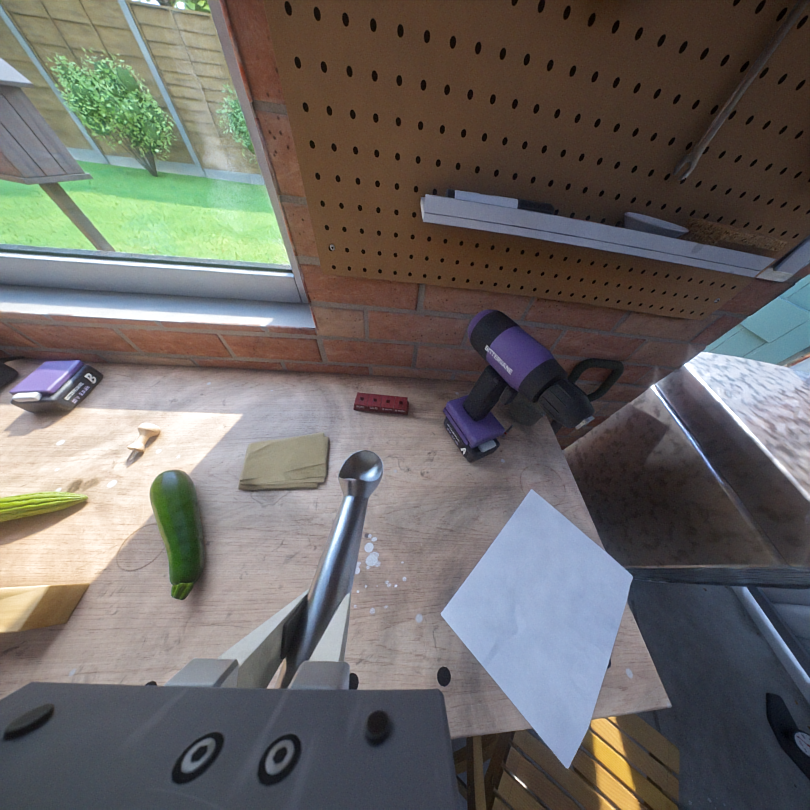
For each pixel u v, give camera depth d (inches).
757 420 19.42
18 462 13.73
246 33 7.47
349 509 6.53
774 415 20.22
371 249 12.63
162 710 1.98
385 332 18.36
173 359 19.80
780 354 31.90
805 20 6.94
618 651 11.66
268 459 15.56
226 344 18.86
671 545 22.23
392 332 18.38
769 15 6.89
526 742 20.04
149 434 15.35
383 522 14.36
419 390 21.63
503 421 20.51
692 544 20.56
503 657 11.08
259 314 18.42
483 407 14.73
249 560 12.30
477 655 11.03
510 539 14.55
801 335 30.12
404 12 6.86
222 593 11.31
